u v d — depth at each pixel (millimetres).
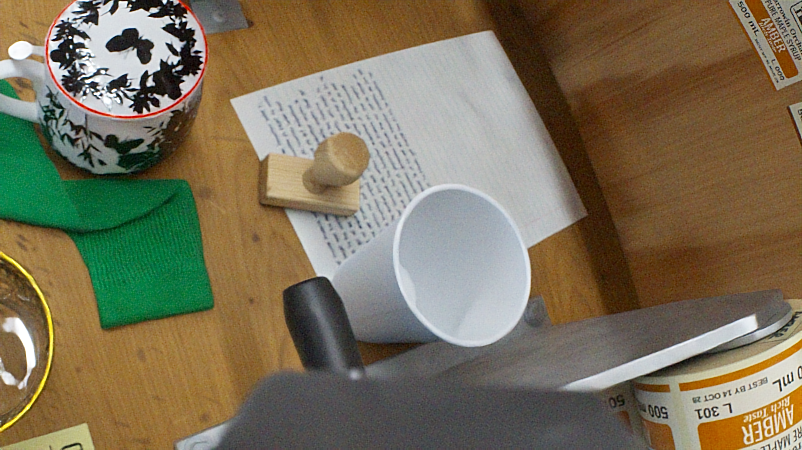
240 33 425
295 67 437
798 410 221
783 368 221
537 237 496
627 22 435
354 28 459
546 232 501
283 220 421
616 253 531
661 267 504
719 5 339
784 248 378
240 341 402
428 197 337
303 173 404
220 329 399
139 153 338
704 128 413
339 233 433
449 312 403
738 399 232
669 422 265
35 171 359
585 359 300
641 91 456
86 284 372
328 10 452
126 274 374
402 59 470
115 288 368
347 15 458
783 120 334
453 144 476
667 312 332
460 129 481
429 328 321
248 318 406
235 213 410
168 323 388
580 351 325
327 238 430
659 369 256
